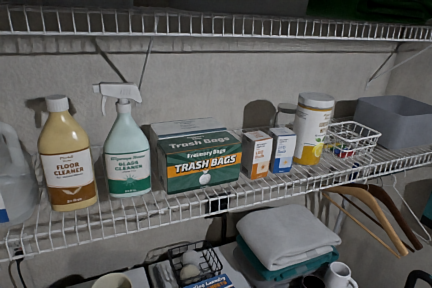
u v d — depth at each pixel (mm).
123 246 1187
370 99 1199
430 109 1145
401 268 1452
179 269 1117
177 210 1218
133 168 686
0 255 995
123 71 900
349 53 1224
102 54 856
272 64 1099
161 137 861
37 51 789
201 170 746
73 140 597
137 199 1118
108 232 1130
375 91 1387
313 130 862
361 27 1191
